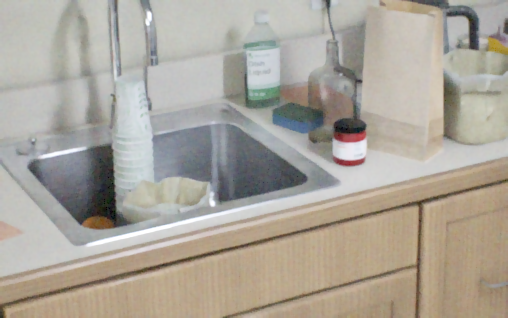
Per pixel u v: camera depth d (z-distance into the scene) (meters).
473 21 2.819
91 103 2.763
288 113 2.725
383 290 2.546
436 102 2.556
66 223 2.323
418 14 2.463
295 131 2.717
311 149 2.627
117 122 2.547
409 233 2.528
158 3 2.778
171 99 2.850
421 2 2.788
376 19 2.515
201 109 2.836
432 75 2.532
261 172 2.681
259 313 2.426
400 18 2.482
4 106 2.673
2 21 2.628
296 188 2.448
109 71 2.779
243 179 2.759
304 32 2.976
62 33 2.698
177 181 2.551
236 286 2.376
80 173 2.656
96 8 2.715
